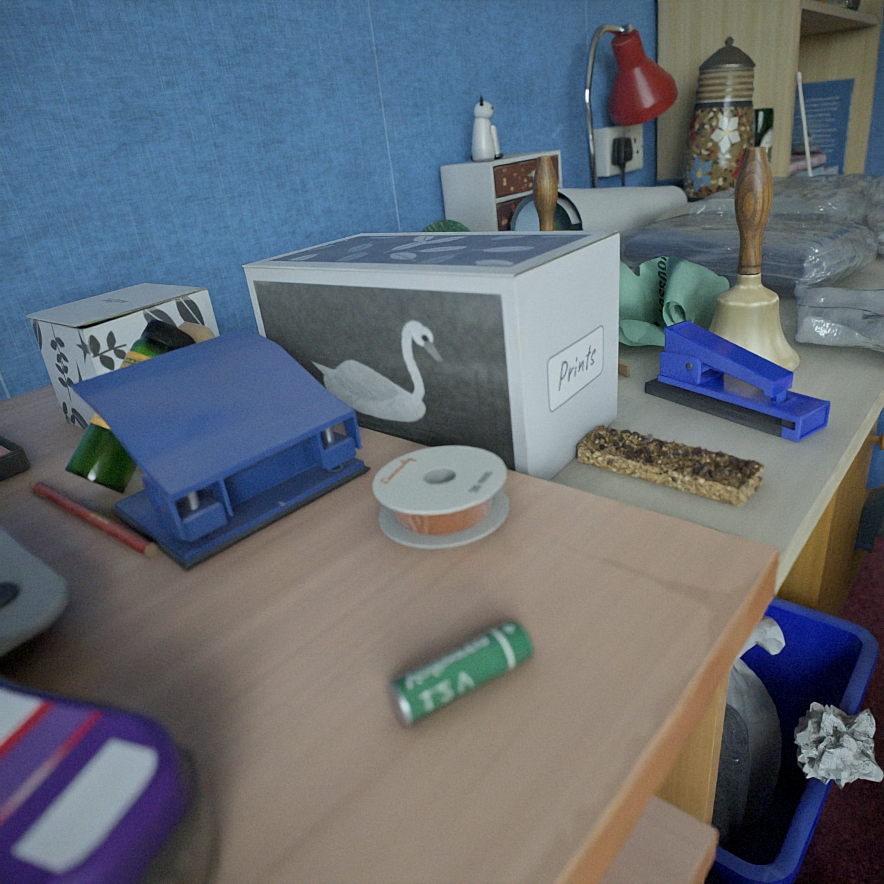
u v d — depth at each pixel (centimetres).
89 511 34.6
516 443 35.5
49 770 15.0
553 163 96.5
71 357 44.0
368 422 42.8
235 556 30.2
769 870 55.0
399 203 90.0
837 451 37.2
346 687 22.1
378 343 39.1
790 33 115.2
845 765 57.9
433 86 90.1
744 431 40.8
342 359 41.8
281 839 17.3
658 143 138.8
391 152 87.0
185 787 15.1
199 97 66.4
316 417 33.4
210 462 29.8
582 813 17.0
